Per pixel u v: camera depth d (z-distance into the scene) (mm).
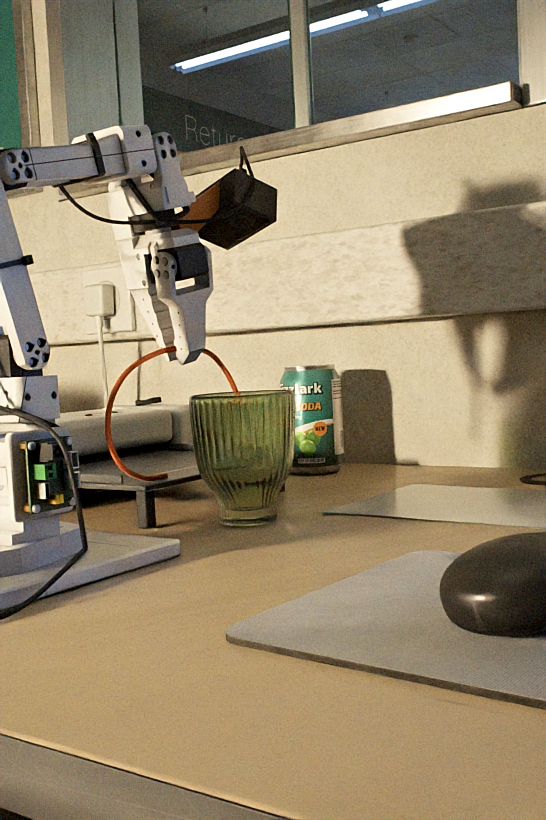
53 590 503
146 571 551
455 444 966
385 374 1006
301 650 377
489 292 883
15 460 514
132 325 1141
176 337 697
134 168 635
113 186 690
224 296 1065
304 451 939
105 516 758
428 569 503
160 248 675
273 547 601
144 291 704
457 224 896
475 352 945
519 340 917
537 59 881
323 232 984
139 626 436
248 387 1113
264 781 270
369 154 996
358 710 320
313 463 938
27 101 1267
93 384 1264
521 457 926
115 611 465
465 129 932
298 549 591
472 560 388
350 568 531
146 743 302
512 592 362
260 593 486
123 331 1149
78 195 1237
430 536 610
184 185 676
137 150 637
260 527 674
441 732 298
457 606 376
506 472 895
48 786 304
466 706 319
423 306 923
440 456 976
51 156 579
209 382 1147
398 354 995
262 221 735
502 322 926
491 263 879
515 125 902
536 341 908
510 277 870
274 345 1087
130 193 676
